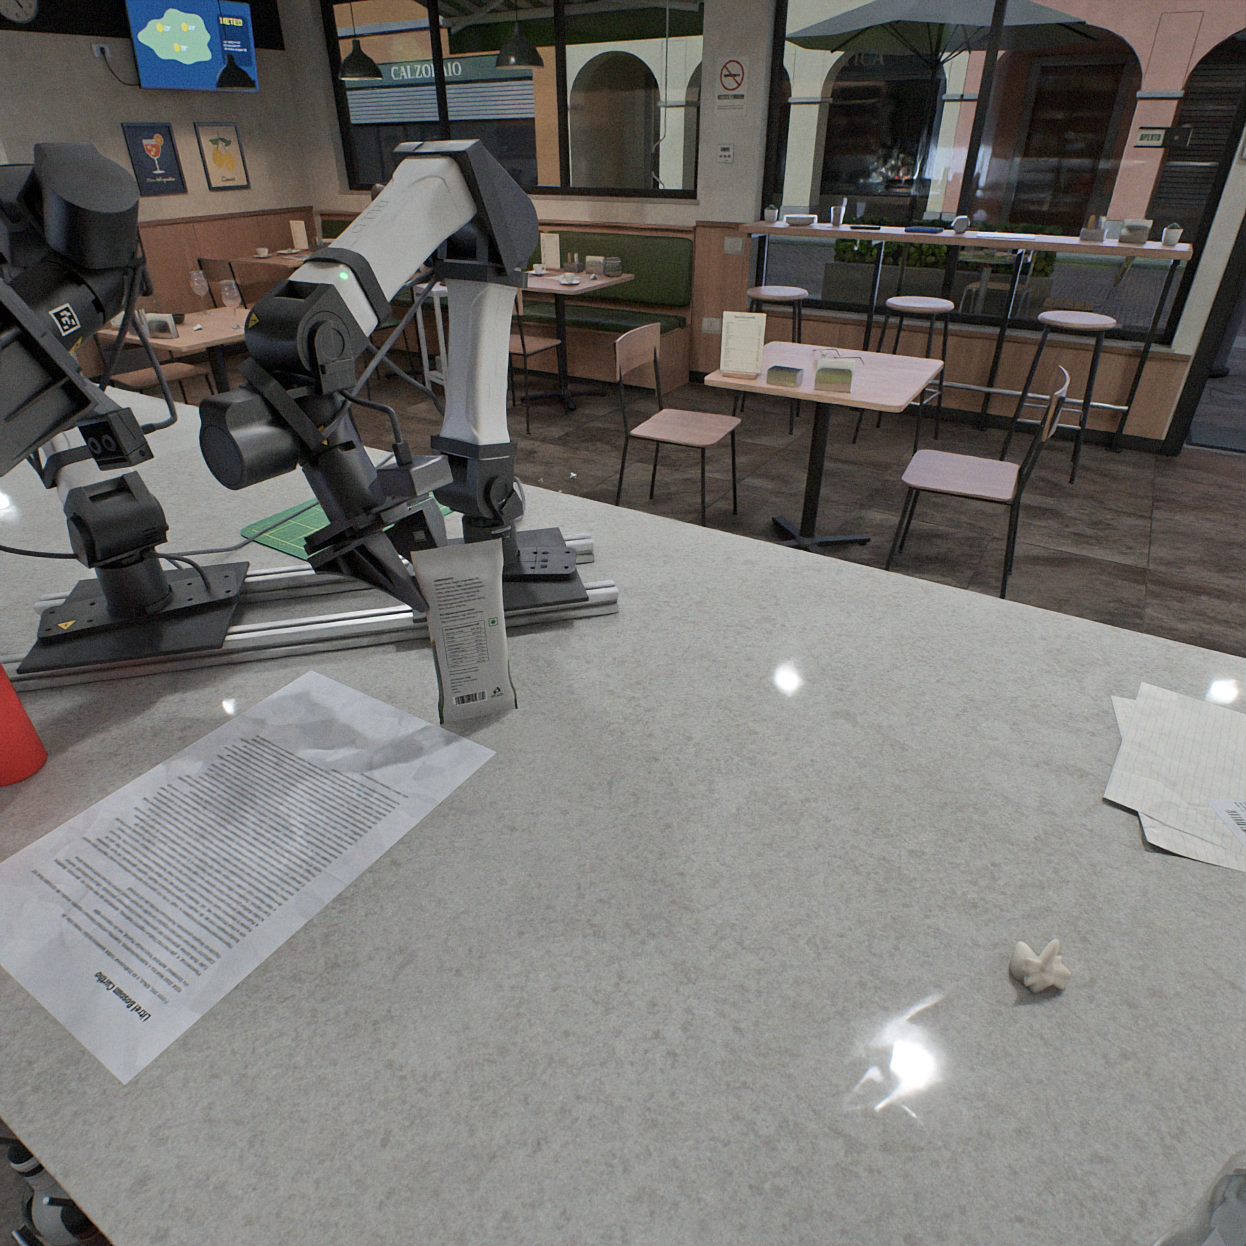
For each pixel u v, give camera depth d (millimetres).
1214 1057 476
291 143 6351
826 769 701
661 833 638
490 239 752
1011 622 909
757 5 4301
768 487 3892
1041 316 3748
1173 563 3181
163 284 5807
